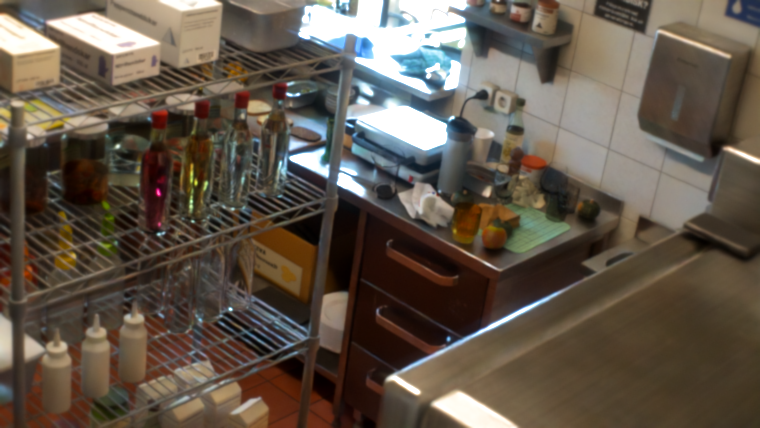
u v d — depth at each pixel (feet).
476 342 4.288
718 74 11.272
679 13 11.879
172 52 7.954
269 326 14.369
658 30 11.610
